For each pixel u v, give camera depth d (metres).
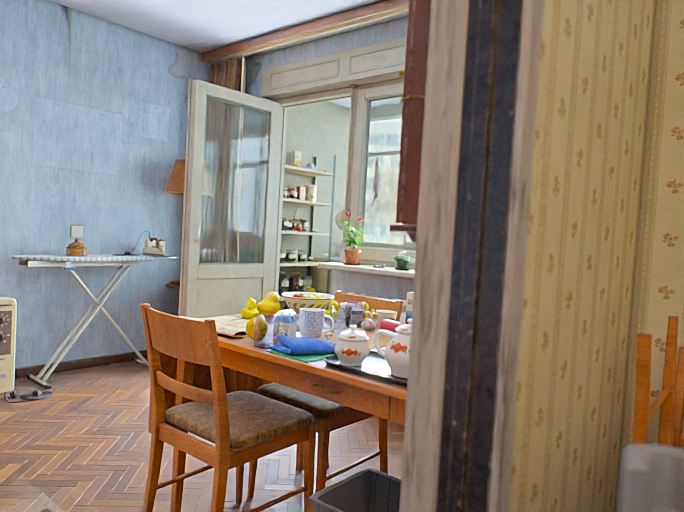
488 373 0.956
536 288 1.063
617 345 1.581
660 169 1.645
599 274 1.389
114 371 4.006
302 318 1.861
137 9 3.778
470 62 0.983
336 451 2.770
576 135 1.181
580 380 1.327
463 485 0.975
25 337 3.738
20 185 3.649
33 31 3.645
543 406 1.139
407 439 1.057
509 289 0.938
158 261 4.470
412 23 1.202
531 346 1.064
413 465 1.048
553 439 1.203
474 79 0.978
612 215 1.444
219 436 1.620
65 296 3.923
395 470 2.585
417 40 1.193
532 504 1.130
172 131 4.486
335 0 3.449
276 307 2.290
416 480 1.041
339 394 1.499
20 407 3.145
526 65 0.923
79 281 3.762
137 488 2.268
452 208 1.000
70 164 3.886
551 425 1.186
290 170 5.319
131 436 2.814
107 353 4.192
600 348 1.444
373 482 2.021
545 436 1.162
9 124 3.574
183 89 4.537
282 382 1.647
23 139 3.644
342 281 3.978
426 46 1.178
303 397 2.101
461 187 0.993
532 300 1.051
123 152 4.179
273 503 1.808
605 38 1.291
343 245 4.151
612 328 1.524
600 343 1.441
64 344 3.758
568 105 1.130
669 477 0.838
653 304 1.655
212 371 1.596
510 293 0.939
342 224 4.055
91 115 3.975
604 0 1.265
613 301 1.513
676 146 1.619
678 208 1.614
